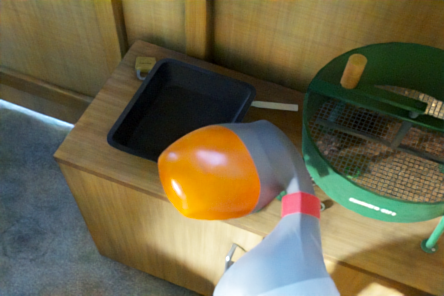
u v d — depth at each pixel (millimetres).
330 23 1230
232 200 750
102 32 1499
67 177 1390
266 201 791
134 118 1315
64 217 2023
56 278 1922
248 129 787
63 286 1909
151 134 1326
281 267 696
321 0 1185
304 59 1359
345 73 976
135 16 1458
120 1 1421
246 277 698
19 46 1810
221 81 1342
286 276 691
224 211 758
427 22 1132
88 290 1904
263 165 764
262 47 1378
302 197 746
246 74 1415
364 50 1099
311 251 723
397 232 1228
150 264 1782
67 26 1616
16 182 2083
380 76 1172
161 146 1312
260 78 1484
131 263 1857
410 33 1172
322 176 1037
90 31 1595
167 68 1367
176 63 1353
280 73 1437
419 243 1217
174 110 1358
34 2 1576
